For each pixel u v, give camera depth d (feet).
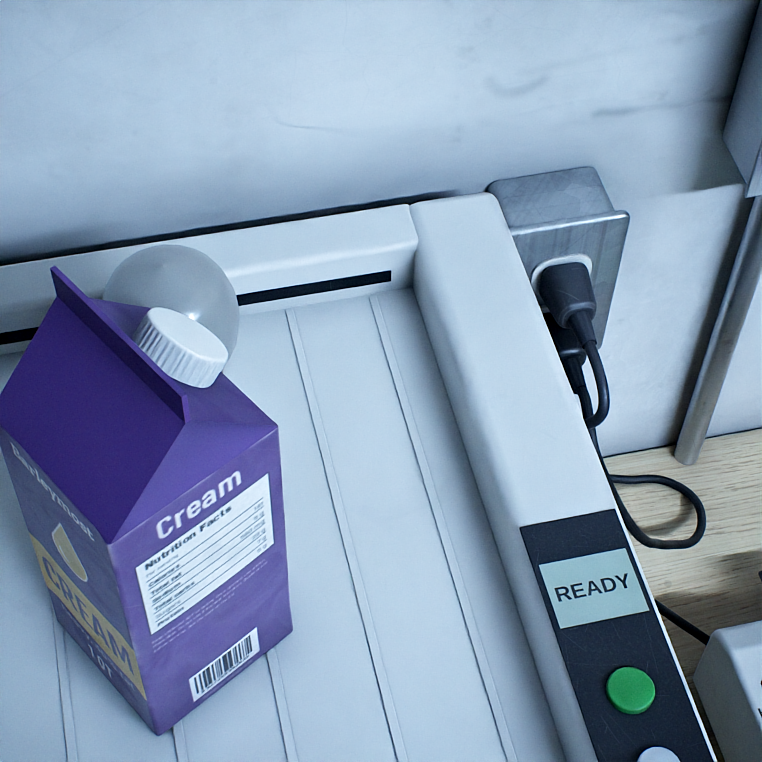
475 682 1.976
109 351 1.539
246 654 1.945
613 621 1.907
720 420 3.339
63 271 2.278
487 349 2.191
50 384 1.580
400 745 1.913
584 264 2.508
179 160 2.316
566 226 2.441
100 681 1.965
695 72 2.432
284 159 2.368
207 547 1.675
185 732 1.922
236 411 1.584
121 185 2.330
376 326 2.363
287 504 2.147
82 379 1.557
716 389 3.092
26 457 1.606
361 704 1.952
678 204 2.693
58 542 1.711
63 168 2.273
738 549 3.183
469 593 2.061
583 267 2.496
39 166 2.258
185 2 2.080
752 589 3.122
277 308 2.379
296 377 2.294
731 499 3.264
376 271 2.364
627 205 2.661
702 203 2.707
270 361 2.313
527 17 2.251
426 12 2.197
